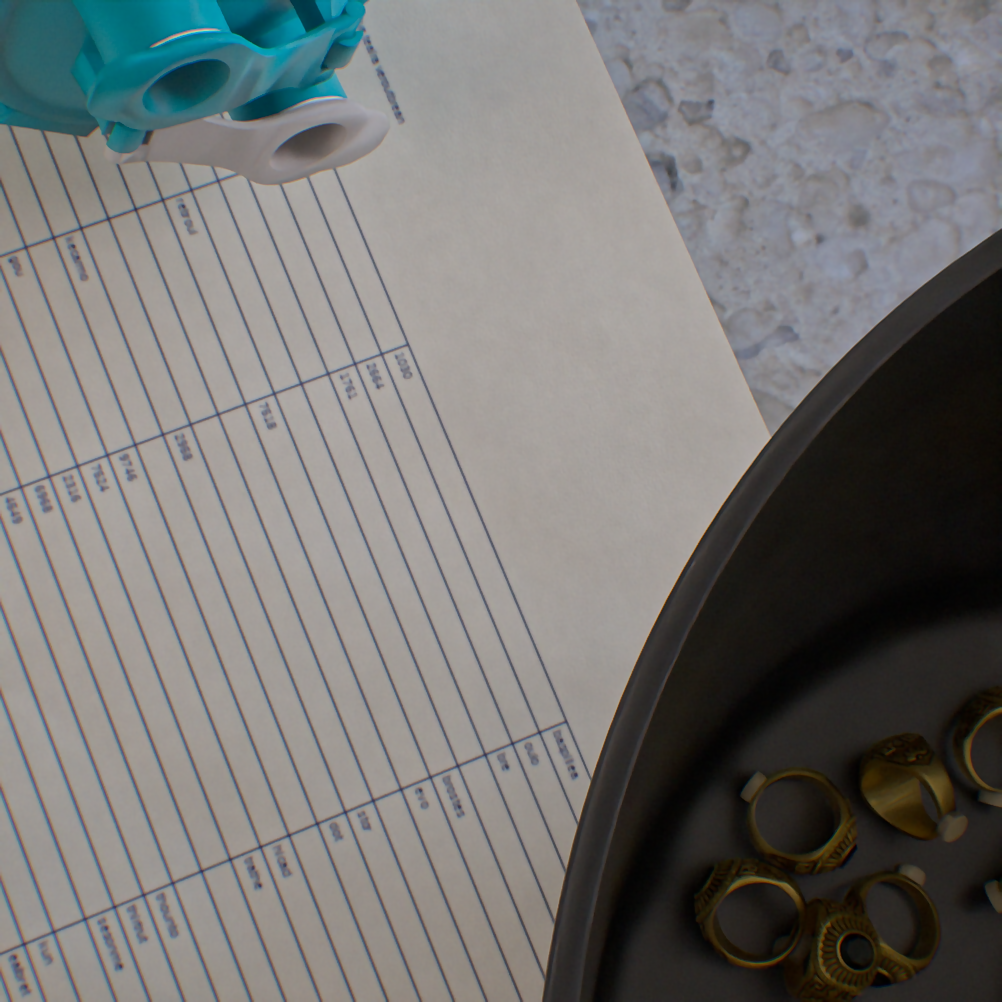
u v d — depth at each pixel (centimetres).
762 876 49.5
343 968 50.4
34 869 50.1
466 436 53.6
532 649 52.6
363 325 54.0
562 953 28.8
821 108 56.8
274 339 53.6
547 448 53.8
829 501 37.2
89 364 52.9
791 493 34.2
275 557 52.4
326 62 49.7
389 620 52.4
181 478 52.6
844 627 51.9
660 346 54.8
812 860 50.1
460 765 51.8
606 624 53.0
